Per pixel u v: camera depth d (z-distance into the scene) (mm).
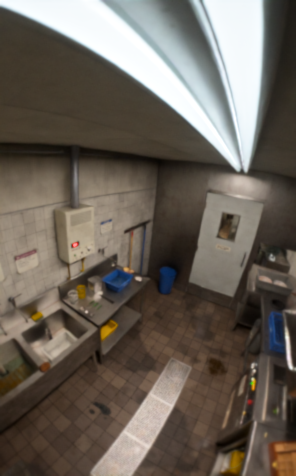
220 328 2576
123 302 1948
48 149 1366
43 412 1308
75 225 1618
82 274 2102
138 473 876
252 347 2056
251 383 1137
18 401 899
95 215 2081
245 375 1367
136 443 1137
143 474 868
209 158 1740
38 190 1405
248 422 800
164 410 1460
